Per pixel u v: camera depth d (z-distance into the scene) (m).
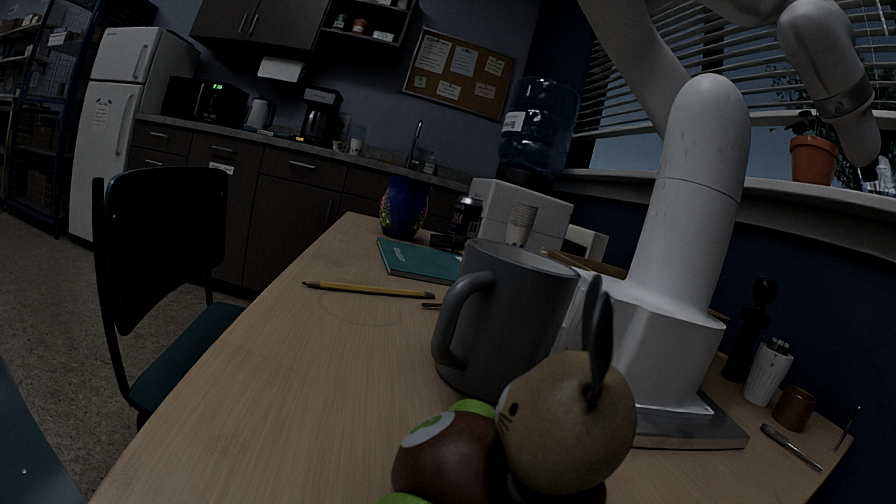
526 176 1.140
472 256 0.210
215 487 0.087
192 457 0.094
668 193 0.230
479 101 2.181
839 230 0.306
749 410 0.247
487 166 2.305
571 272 0.229
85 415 0.525
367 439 0.147
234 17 1.498
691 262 0.213
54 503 0.105
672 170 0.228
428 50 2.049
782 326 0.404
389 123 2.135
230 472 0.097
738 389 0.303
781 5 0.169
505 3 2.066
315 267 0.375
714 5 0.209
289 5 1.553
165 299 1.339
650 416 0.200
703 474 0.150
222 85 1.512
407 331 0.285
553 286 0.191
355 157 1.564
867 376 0.202
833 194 0.292
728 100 0.189
